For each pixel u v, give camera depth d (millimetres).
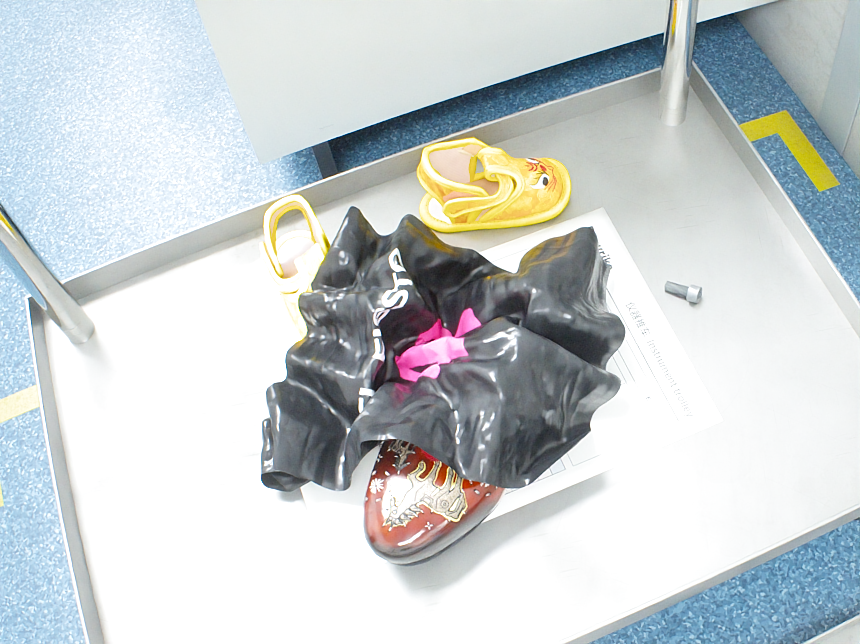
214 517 660
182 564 643
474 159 775
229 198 945
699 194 806
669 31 749
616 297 755
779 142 996
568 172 813
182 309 740
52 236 920
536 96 1017
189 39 1056
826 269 754
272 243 736
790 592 773
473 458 614
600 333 682
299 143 852
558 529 666
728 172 818
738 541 665
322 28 758
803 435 704
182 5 1085
